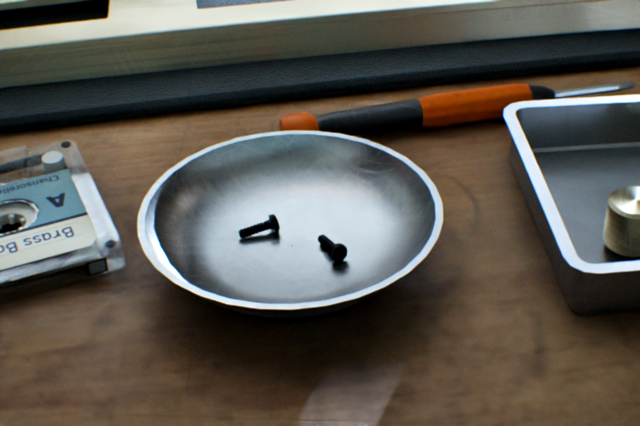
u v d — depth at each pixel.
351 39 0.415
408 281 0.315
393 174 0.332
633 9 0.426
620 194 0.316
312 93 0.400
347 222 0.327
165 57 0.408
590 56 0.413
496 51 0.416
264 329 0.301
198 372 0.287
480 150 0.371
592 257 0.320
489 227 0.335
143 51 0.406
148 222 0.311
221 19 0.410
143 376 0.287
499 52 0.416
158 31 0.403
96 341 0.298
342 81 0.401
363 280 0.303
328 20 0.410
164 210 0.321
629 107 0.361
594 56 0.413
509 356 0.289
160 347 0.296
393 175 0.332
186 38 0.406
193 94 0.396
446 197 0.349
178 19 0.413
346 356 0.291
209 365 0.289
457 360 0.288
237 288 0.303
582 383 0.279
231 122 0.391
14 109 0.392
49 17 0.454
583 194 0.346
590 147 0.368
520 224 0.336
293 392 0.280
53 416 0.275
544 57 0.412
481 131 0.381
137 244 0.334
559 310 0.303
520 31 0.423
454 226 0.336
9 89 0.404
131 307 0.310
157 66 0.409
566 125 0.363
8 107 0.393
